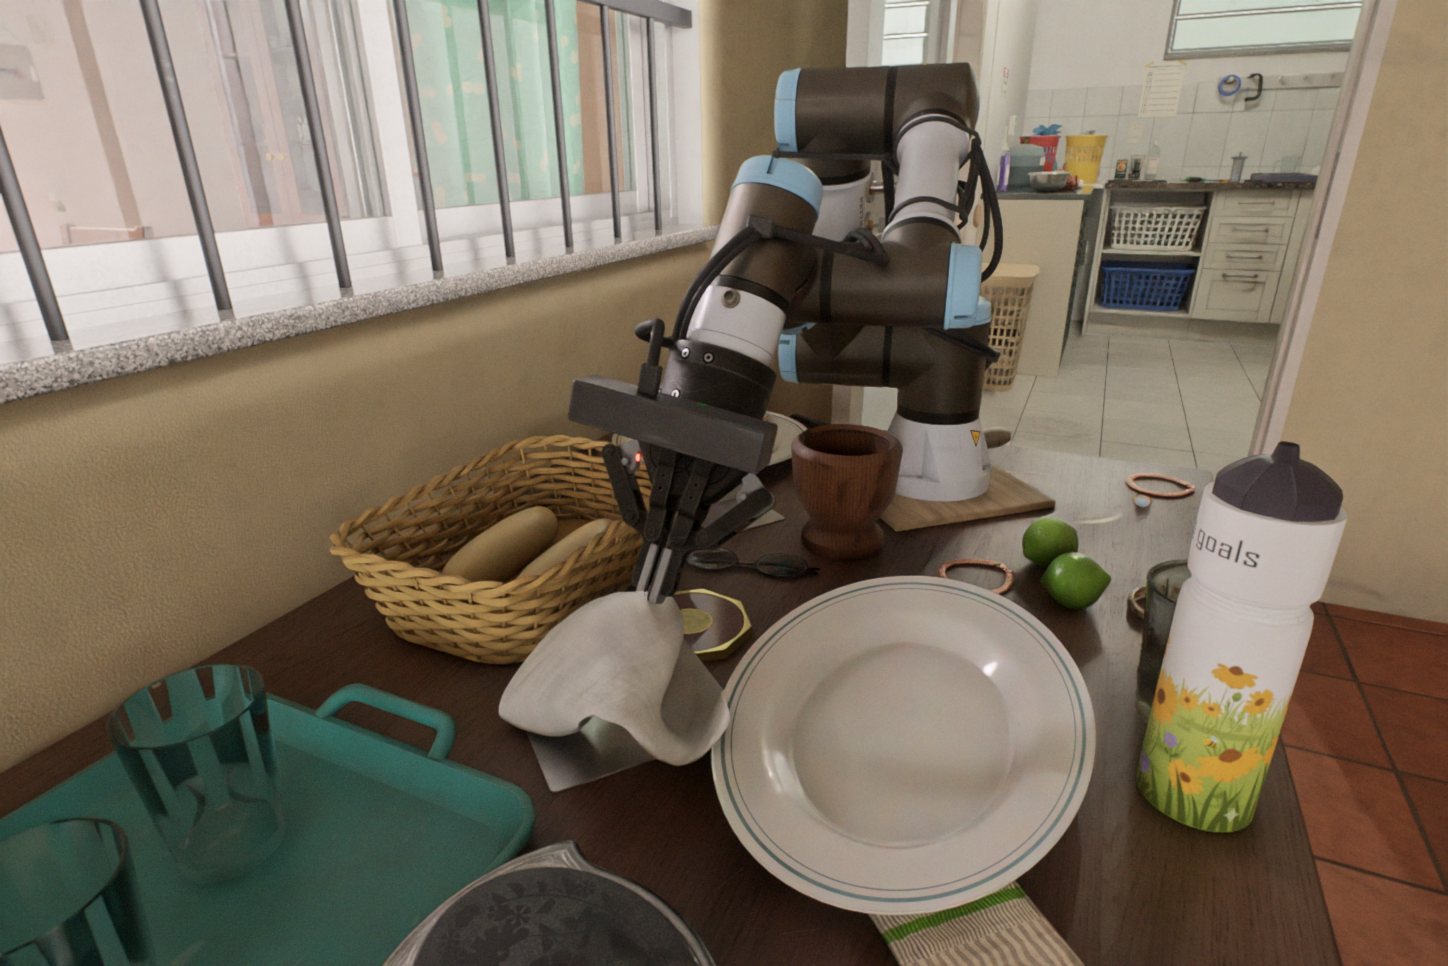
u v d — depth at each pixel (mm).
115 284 603
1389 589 2021
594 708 460
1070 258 3947
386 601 627
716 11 1269
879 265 596
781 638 596
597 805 482
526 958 314
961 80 680
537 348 986
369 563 596
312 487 722
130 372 543
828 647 603
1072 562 662
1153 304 5103
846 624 621
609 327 1125
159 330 568
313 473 721
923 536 809
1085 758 472
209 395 625
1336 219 1808
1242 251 4566
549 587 583
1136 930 400
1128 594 699
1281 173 4416
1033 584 717
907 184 650
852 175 746
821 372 872
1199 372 4220
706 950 318
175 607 625
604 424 483
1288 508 387
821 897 386
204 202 613
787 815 442
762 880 431
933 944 389
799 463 745
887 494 743
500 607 577
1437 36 1637
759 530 828
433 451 852
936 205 628
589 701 466
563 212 1025
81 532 557
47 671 551
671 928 325
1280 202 4414
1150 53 4839
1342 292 1850
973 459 864
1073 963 379
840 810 469
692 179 1320
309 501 722
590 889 343
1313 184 4289
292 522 709
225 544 655
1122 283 5311
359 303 703
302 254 740
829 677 587
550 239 1053
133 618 598
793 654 583
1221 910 410
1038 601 690
